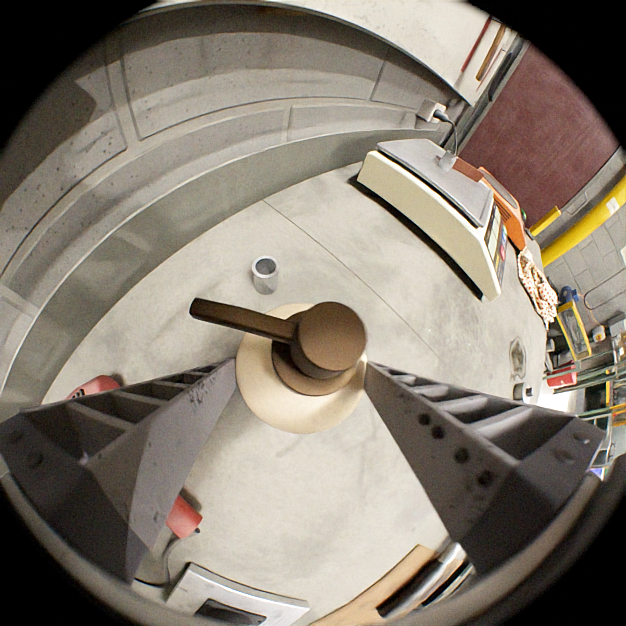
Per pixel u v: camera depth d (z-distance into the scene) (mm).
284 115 193
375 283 277
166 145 127
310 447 196
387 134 361
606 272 517
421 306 280
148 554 99
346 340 52
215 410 67
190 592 77
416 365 247
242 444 185
